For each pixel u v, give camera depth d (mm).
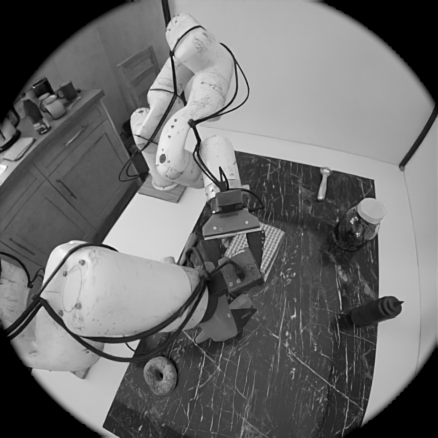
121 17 1370
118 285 157
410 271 654
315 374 524
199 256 266
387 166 920
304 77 776
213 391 518
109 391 520
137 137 603
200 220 807
